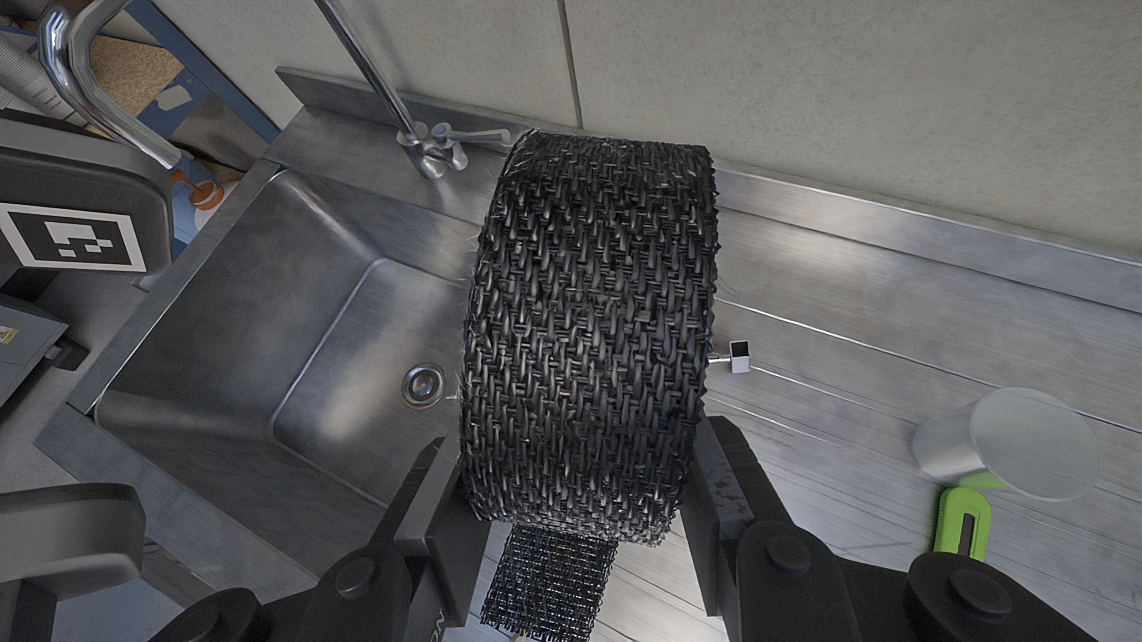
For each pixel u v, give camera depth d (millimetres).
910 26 268
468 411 63
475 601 359
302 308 721
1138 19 222
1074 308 375
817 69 316
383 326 771
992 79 275
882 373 379
